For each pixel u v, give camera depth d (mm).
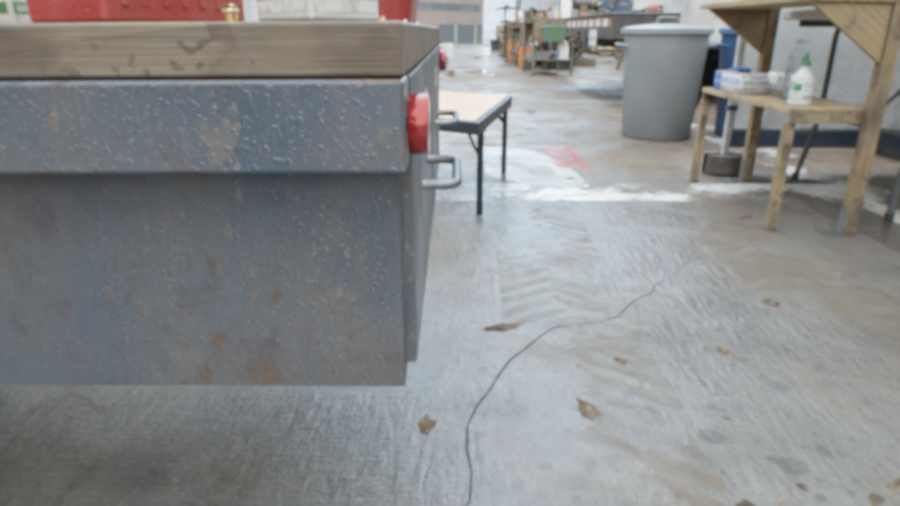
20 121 397
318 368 514
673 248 1885
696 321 1412
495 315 1444
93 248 477
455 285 1614
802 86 1961
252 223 469
